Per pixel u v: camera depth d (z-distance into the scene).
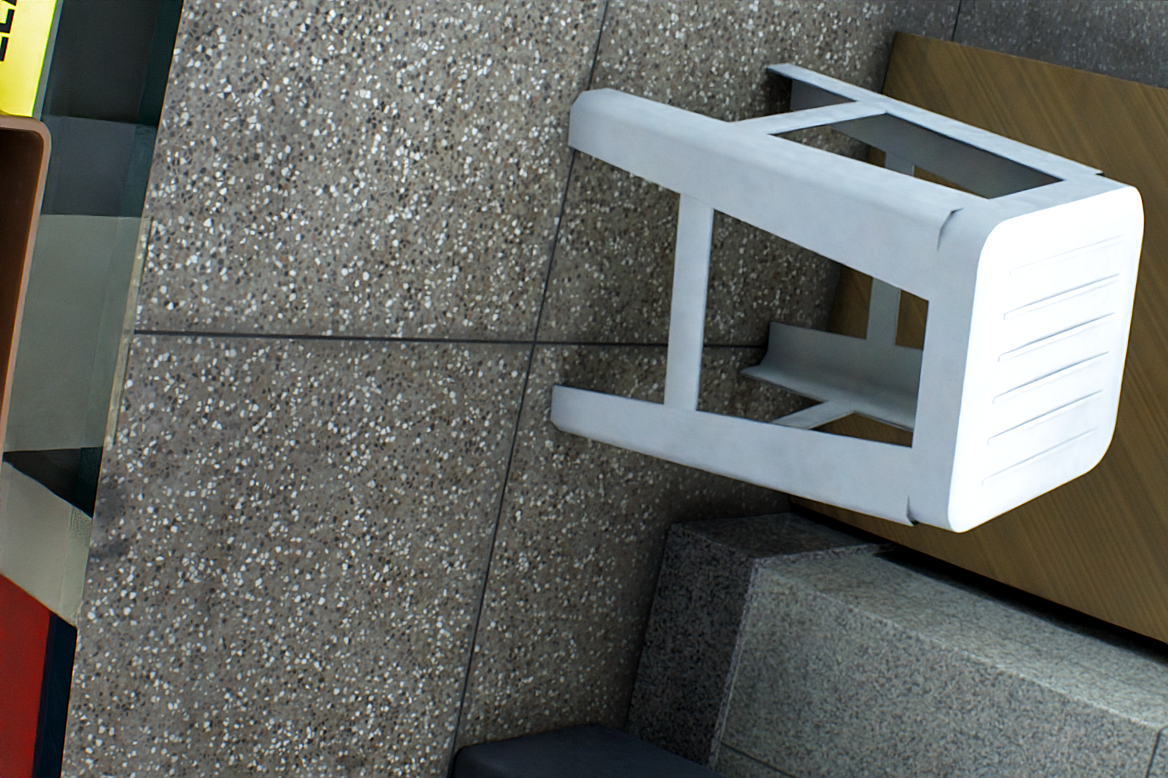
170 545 1.611
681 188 1.819
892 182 1.735
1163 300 2.049
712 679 2.095
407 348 1.783
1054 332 1.774
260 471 1.674
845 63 2.207
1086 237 1.777
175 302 1.565
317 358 1.700
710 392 2.149
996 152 1.887
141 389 1.555
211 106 1.552
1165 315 2.046
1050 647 2.009
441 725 1.926
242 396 1.642
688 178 1.812
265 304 1.641
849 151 2.250
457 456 1.864
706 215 1.807
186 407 1.596
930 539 2.195
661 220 2.021
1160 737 1.797
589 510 2.034
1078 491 2.091
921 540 2.202
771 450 1.805
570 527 2.016
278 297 1.651
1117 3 2.663
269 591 1.710
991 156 1.974
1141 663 2.014
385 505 1.802
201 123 1.548
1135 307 2.067
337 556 1.768
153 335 1.554
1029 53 2.510
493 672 1.971
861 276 2.274
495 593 1.948
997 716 1.902
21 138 0.349
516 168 1.842
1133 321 2.067
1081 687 1.886
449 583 1.892
